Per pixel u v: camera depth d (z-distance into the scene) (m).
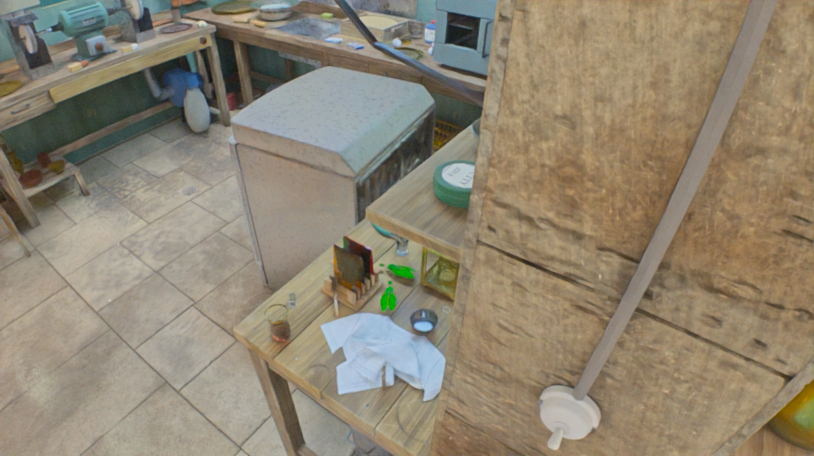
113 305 2.223
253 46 4.149
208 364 1.989
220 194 3.009
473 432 0.583
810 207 0.227
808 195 0.225
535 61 0.283
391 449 0.989
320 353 1.062
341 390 0.985
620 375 0.380
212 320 2.188
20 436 1.635
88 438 1.667
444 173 0.607
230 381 1.925
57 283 2.320
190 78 3.370
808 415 0.422
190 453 1.662
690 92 0.238
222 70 4.144
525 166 0.329
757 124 0.224
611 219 0.309
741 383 0.312
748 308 0.280
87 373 1.902
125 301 2.249
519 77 0.295
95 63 2.647
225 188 3.065
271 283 2.278
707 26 0.215
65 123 3.106
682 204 0.259
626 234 0.309
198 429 1.742
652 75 0.245
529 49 0.281
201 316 2.199
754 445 0.453
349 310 1.168
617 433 0.421
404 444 0.895
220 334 2.119
